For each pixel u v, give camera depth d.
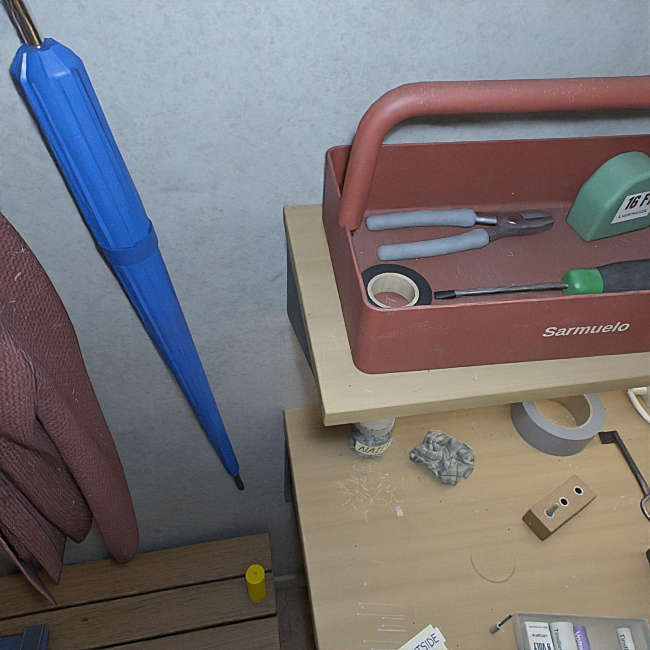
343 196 0.395
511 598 0.668
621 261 0.463
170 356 0.598
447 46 0.447
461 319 0.372
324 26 0.419
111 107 0.437
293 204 0.538
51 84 0.364
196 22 0.402
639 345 0.427
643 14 0.457
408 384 0.409
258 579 0.955
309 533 0.703
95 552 1.098
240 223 0.545
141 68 0.419
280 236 0.566
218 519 1.084
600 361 0.433
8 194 0.479
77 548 1.068
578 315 0.386
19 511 0.620
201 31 0.407
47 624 1.006
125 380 0.702
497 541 0.710
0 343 0.429
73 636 0.996
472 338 0.390
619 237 0.527
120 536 0.732
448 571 0.683
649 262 0.458
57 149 0.400
